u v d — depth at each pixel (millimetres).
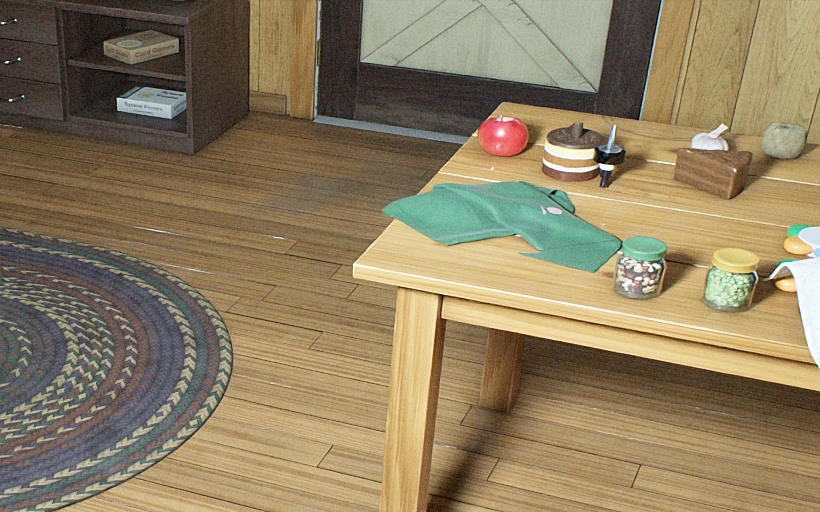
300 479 2590
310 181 3819
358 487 2567
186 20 3710
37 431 2725
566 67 3839
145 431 2723
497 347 2710
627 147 2335
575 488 2561
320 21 4059
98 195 3740
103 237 3510
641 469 2613
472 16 3876
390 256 1976
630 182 2205
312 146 4045
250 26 4158
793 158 2283
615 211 2108
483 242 2015
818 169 2249
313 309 3171
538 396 2842
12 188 3786
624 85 3795
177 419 2761
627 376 2909
